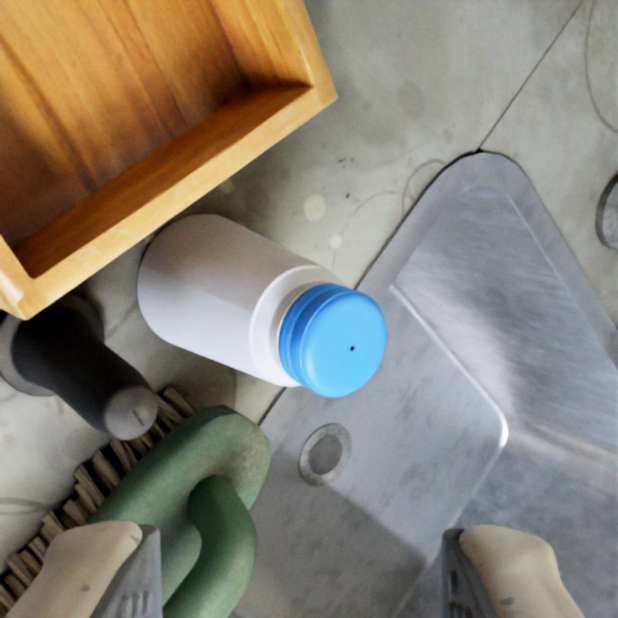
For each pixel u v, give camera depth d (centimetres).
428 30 38.5
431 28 38.6
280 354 25.7
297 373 25.3
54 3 26.2
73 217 27.1
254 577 68.3
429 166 40.8
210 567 27.6
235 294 27.1
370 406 72.0
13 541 31.7
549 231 48.1
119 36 28.0
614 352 56.4
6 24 25.4
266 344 26.5
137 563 8.9
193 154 27.8
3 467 30.7
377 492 75.5
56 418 31.5
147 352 33.3
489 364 73.3
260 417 38.0
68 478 32.5
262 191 34.9
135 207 25.5
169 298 30.1
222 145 27.5
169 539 30.6
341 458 71.2
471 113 41.8
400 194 40.1
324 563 73.4
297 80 29.6
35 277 23.6
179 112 30.2
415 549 81.4
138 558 9.0
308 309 25.0
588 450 77.6
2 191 26.4
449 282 61.4
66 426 31.9
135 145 29.3
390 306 70.4
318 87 29.2
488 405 83.0
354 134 37.3
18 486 31.2
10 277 23.0
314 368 24.8
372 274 39.9
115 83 28.2
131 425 23.3
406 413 75.3
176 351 34.2
